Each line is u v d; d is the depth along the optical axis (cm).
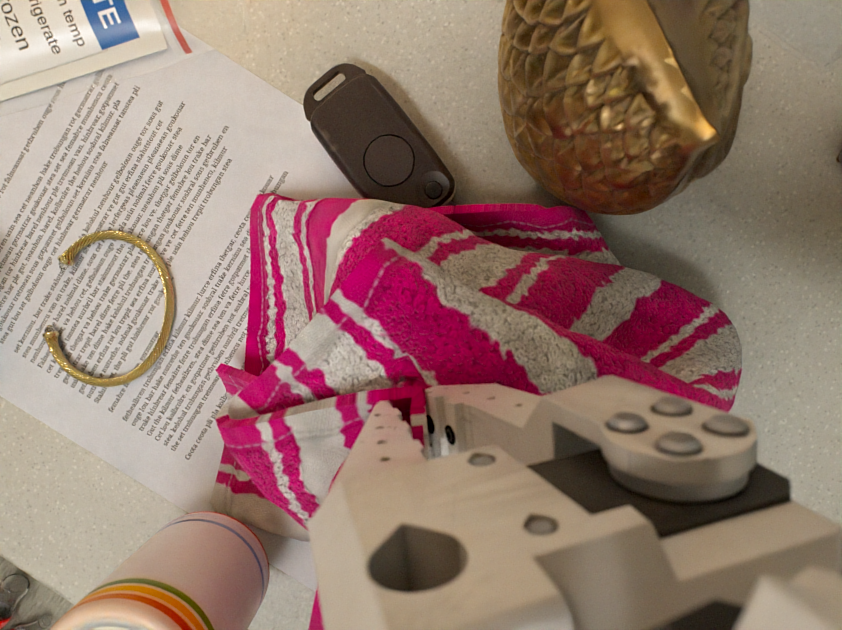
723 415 9.0
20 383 26.2
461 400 14.5
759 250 25.2
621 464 8.7
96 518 26.6
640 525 7.3
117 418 26.2
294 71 25.0
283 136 25.2
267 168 25.3
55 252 25.7
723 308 25.4
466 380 16.4
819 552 7.4
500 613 6.1
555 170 19.8
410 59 24.9
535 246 22.9
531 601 6.2
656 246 25.2
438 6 24.7
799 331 25.4
